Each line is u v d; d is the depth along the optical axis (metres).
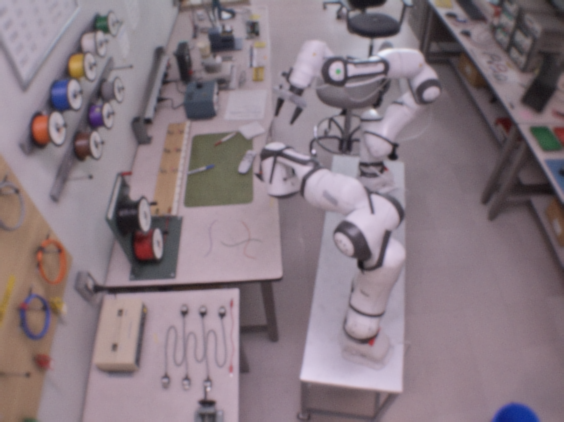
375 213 1.075
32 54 1.190
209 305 1.627
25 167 1.170
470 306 2.428
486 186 2.819
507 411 1.859
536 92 2.243
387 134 1.737
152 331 1.562
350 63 1.418
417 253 2.691
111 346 1.434
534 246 2.671
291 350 2.323
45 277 1.157
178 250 1.788
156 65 2.680
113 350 1.423
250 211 1.918
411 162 3.219
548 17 2.430
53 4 1.304
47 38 1.280
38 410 1.101
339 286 1.741
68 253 1.386
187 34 3.053
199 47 2.706
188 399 1.394
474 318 2.377
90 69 1.422
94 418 1.348
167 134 2.276
